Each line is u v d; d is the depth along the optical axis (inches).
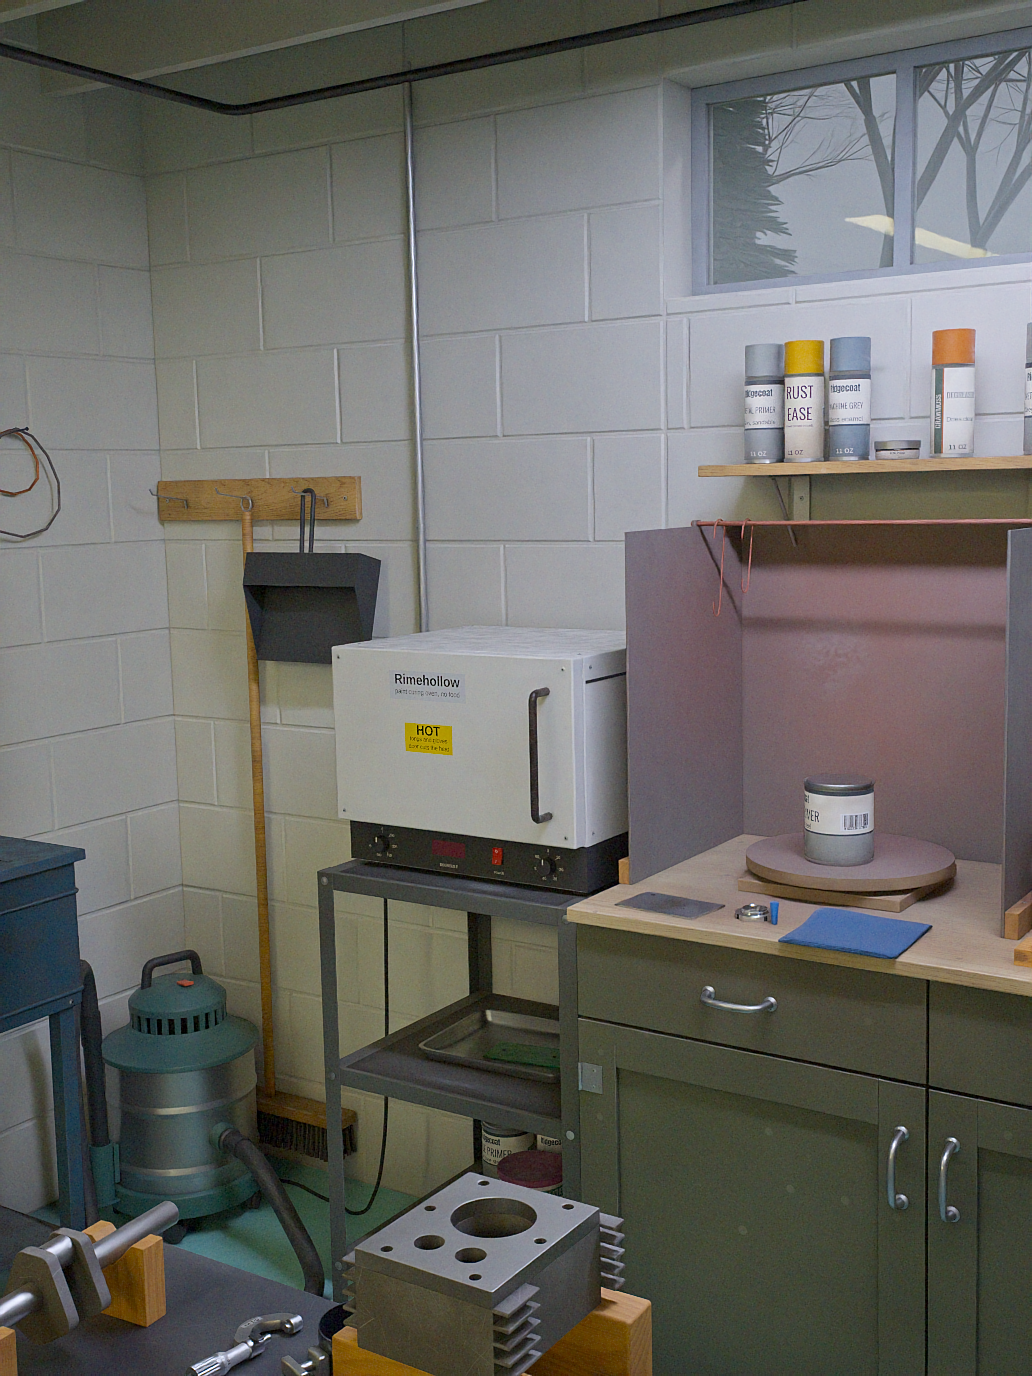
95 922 137.56
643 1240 94.04
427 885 105.33
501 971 126.39
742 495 109.62
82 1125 115.66
